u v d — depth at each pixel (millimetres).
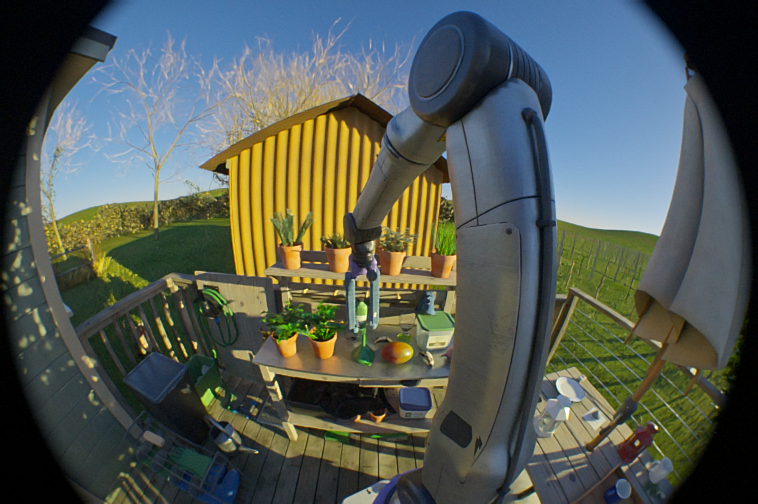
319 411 1025
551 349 1289
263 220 1927
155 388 635
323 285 1113
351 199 2172
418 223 2551
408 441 1156
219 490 469
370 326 784
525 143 106
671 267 163
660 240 200
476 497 115
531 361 118
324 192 2057
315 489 772
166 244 6106
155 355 840
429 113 152
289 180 1884
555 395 709
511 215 118
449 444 154
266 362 800
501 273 127
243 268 2008
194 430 788
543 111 123
